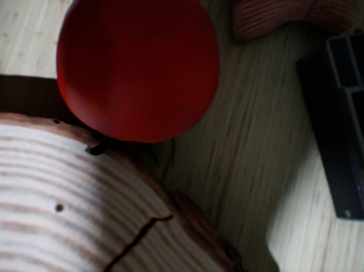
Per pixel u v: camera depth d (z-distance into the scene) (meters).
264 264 0.197
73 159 0.164
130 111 0.137
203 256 0.168
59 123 0.166
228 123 0.204
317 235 0.204
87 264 0.160
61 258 0.158
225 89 0.206
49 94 0.191
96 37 0.132
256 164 0.204
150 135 0.146
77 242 0.160
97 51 0.132
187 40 0.138
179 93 0.140
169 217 0.169
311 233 0.203
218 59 0.152
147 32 0.133
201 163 0.199
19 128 0.162
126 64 0.131
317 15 0.203
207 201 0.197
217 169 0.200
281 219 0.202
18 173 0.160
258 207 0.201
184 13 0.140
